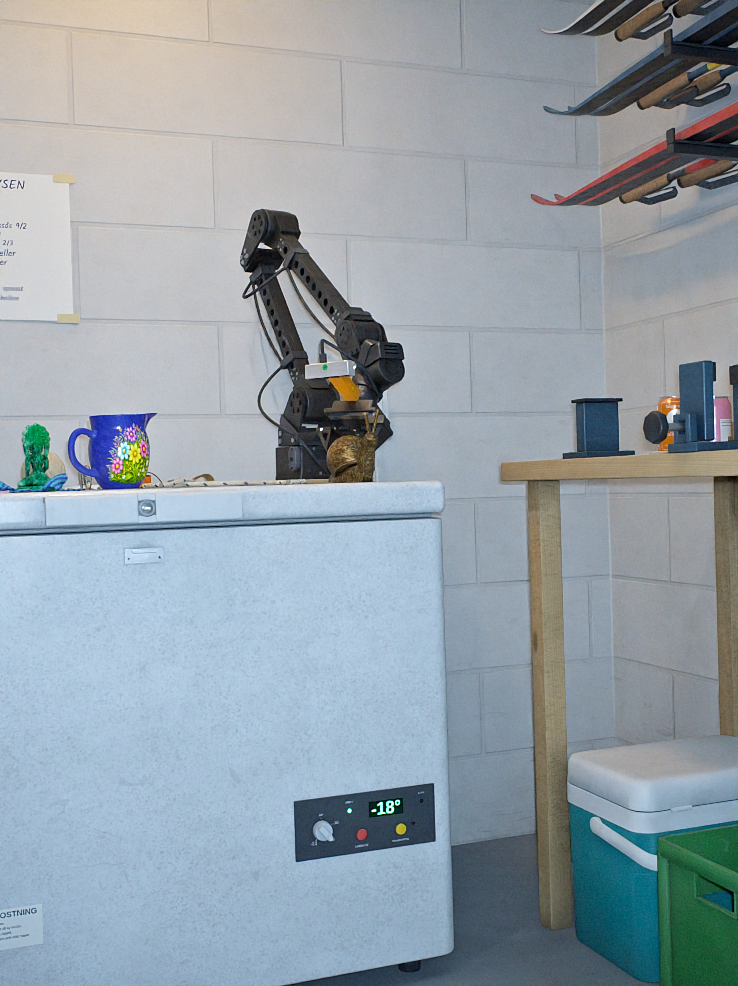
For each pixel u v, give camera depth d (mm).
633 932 1975
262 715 1893
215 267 2527
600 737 2870
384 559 1968
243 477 2550
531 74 2800
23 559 1761
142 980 1825
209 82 2522
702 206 2501
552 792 2196
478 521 2752
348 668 1945
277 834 1902
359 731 1952
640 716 2780
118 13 2453
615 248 2815
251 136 2555
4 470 2373
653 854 1951
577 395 2846
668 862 1849
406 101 2685
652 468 1777
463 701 2739
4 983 1752
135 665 1820
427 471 2705
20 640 1759
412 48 2690
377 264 2660
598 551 2868
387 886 1971
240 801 1880
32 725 1766
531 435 2801
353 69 2639
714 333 2477
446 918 2011
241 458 2548
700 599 2551
